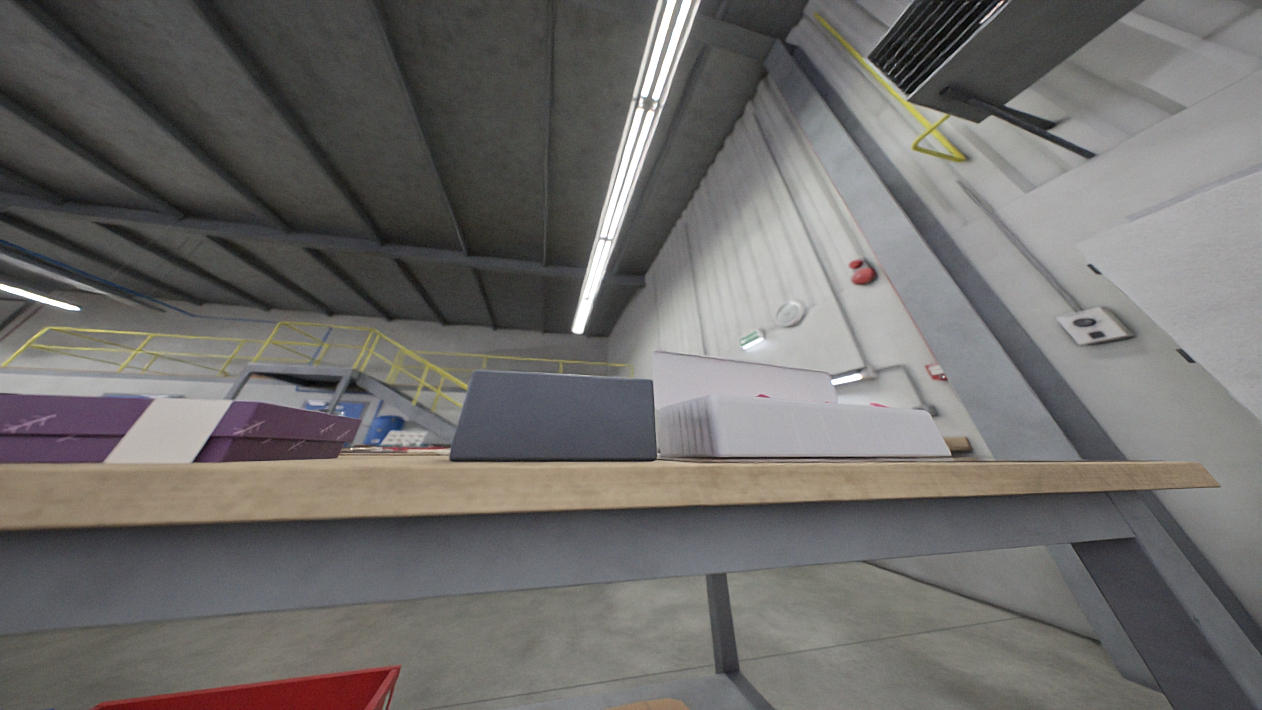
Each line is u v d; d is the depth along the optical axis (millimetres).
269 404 163
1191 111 1054
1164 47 1119
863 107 2326
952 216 1685
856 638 1101
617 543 154
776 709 795
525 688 862
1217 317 836
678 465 152
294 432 182
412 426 5971
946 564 1515
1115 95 1232
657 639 1089
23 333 8125
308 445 199
